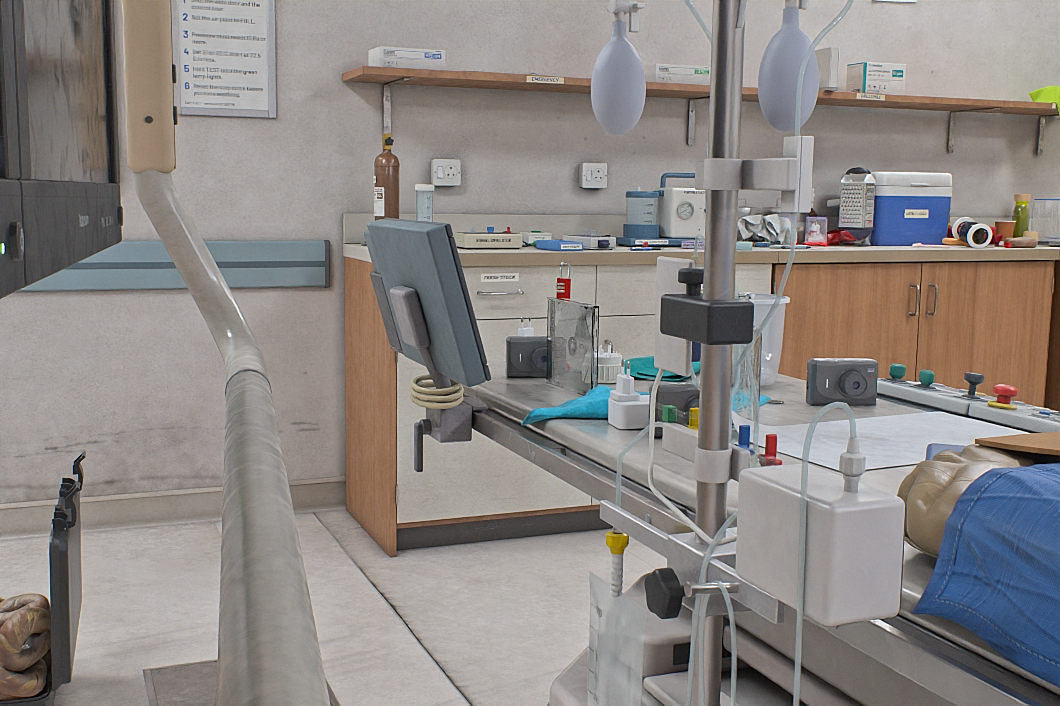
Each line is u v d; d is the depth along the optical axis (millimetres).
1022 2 4834
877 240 4306
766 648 1162
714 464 936
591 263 3582
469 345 1455
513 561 3459
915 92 4691
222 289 1032
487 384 1692
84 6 700
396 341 1767
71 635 2207
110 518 3726
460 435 1585
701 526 949
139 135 991
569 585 3254
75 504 2220
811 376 1553
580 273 3595
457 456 3518
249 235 3780
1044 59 4915
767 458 947
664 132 4294
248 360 919
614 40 1016
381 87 3880
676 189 3950
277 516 487
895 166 4700
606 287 3634
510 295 3517
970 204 4866
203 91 3666
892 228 4311
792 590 771
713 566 918
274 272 3803
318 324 3900
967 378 1585
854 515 736
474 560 3463
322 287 3890
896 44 4628
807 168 873
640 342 3703
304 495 3953
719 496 943
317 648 368
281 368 3873
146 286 3660
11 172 451
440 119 3970
